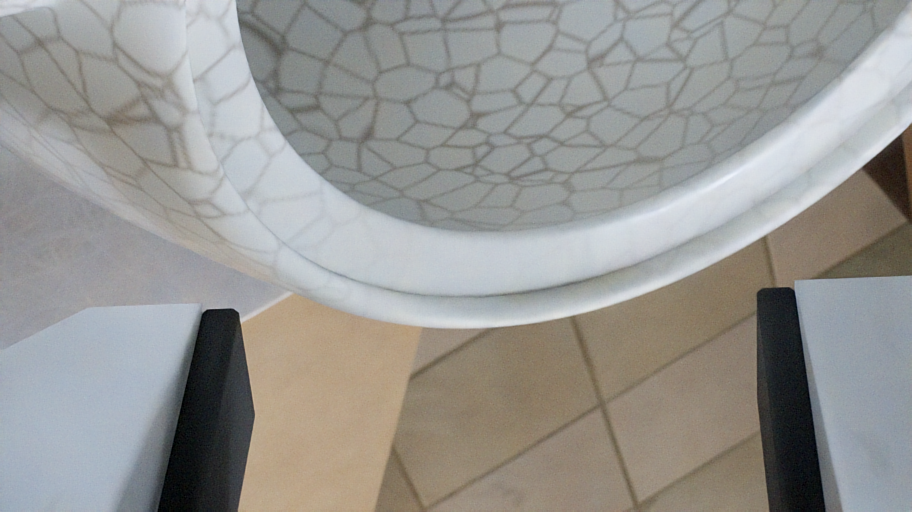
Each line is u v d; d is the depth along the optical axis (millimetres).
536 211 233
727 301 2166
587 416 2186
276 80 254
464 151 248
